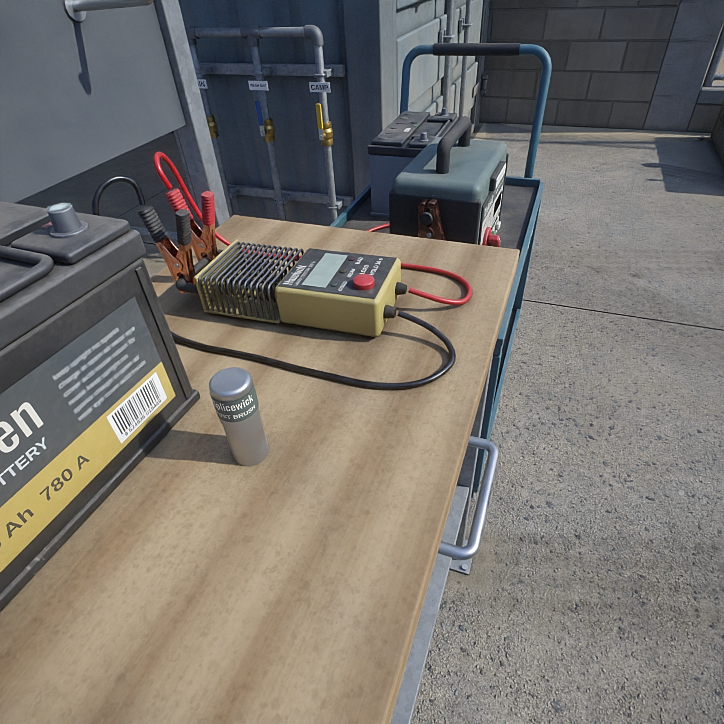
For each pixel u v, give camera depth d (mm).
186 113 738
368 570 366
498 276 675
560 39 3710
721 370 1748
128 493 429
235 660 323
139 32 639
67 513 393
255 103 2050
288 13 1951
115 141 637
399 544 380
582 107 3928
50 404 358
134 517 410
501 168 939
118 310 396
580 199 2929
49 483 371
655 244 2468
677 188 2984
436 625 1142
